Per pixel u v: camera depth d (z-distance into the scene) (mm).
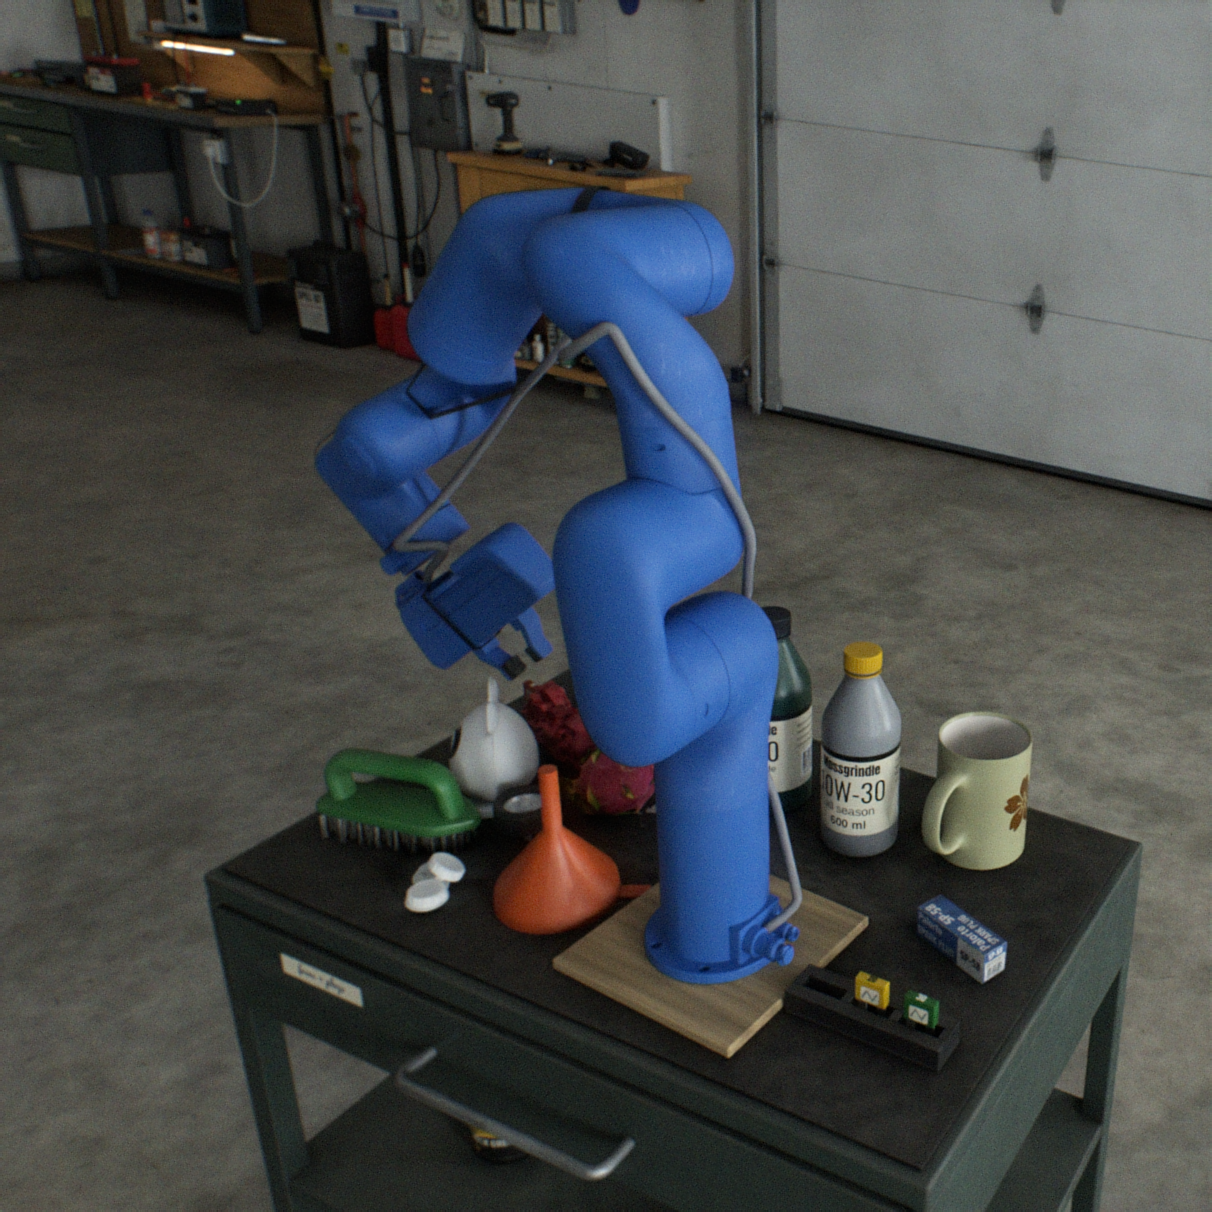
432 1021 1112
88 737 2812
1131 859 1341
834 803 1270
